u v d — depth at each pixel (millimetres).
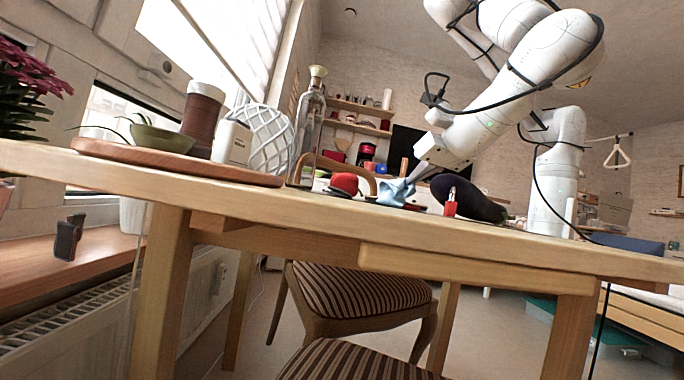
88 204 450
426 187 1858
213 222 126
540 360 1050
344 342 359
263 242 356
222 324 957
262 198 123
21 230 328
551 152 460
